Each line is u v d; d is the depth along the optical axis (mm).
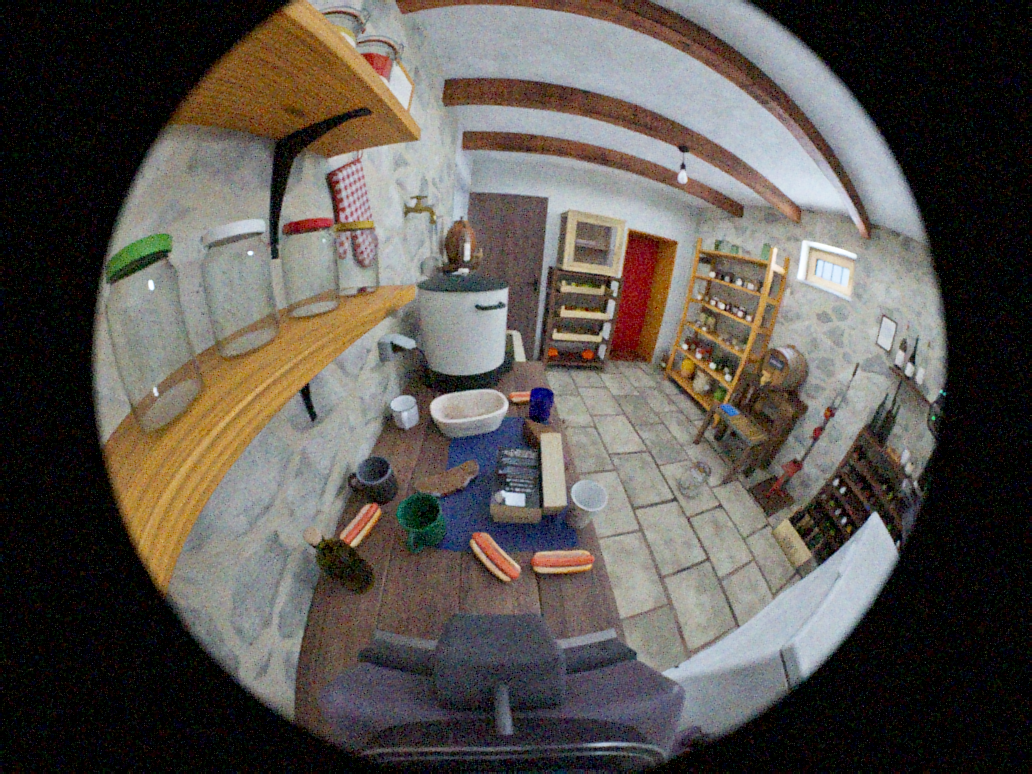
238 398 99
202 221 100
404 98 477
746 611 544
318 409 420
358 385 600
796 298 1338
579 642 253
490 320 886
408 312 986
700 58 251
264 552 184
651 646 574
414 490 560
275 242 251
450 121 1072
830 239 817
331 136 230
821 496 755
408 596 320
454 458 678
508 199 2311
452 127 1149
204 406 81
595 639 256
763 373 1371
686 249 2789
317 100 124
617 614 306
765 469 1509
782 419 1232
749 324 1707
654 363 3553
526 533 488
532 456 594
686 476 1465
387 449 671
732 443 1912
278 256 269
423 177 902
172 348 92
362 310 284
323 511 382
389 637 223
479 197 2278
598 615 310
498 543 461
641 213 2579
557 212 2561
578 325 3202
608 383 2900
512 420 859
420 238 1025
